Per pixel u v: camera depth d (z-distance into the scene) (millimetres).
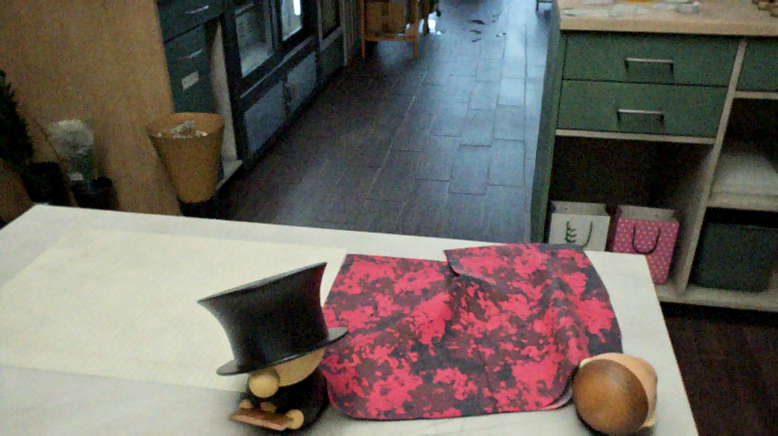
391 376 557
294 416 487
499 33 5506
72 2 2155
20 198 2581
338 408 511
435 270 701
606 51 1691
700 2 1805
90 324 625
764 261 1951
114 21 2160
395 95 4065
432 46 5133
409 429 508
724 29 1599
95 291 674
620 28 1639
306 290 470
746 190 1872
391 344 578
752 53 1633
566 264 710
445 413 519
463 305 623
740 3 1789
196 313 640
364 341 581
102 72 2257
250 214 2703
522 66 4620
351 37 4741
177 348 594
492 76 4411
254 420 474
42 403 535
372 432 506
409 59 4806
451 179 2988
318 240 763
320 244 755
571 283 677
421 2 5153
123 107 2307
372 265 710
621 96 1738
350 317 629
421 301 651
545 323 609
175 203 2462
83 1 2146
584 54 1704
